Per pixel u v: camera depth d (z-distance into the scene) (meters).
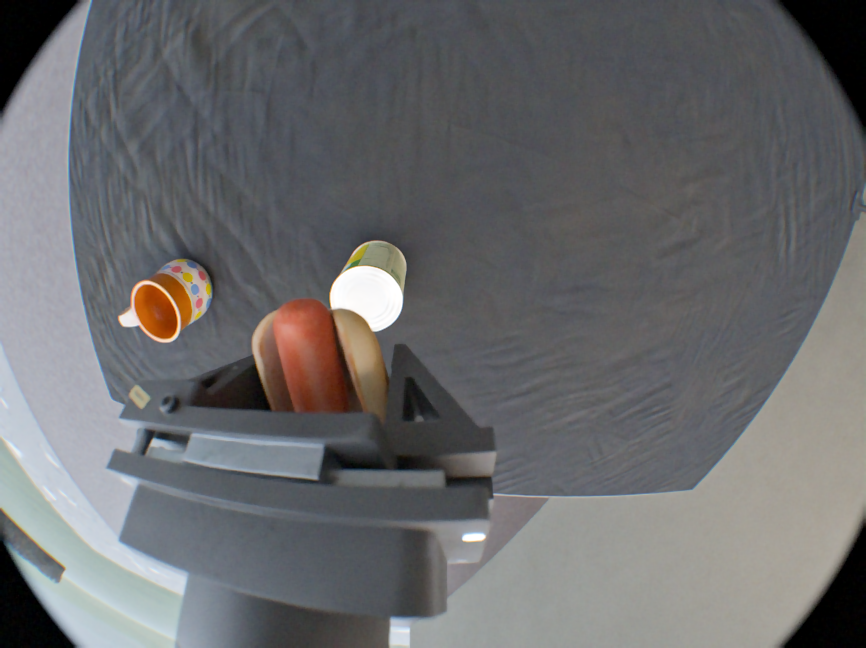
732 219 0.394
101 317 0.456
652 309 0.473
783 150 0.322
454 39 0.299
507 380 0.530
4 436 2.323
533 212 0.403
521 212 0.404
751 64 0.262
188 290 0.369
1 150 0.769
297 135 0.349
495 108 0.341
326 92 0.326
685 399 0.579
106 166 0.330
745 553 0.698
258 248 0.417
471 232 0.416
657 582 1.034
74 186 0.333
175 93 0.299
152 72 0.276
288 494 0.058
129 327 0.469
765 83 0.272
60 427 1.962
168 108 0.308
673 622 0.832
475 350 0.501
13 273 1.189
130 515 0.055
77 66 0.233
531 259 0.434
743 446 0.900
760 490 0.754
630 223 0.407
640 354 0.515
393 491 0.058
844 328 0.551
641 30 0.272
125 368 0.514
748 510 0.771
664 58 0.288
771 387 0.593
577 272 0.443
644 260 0.433
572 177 0.380
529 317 0.476
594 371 0.528
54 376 1.637
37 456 2.381
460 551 0.080
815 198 0.353
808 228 0.386
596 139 0.354
